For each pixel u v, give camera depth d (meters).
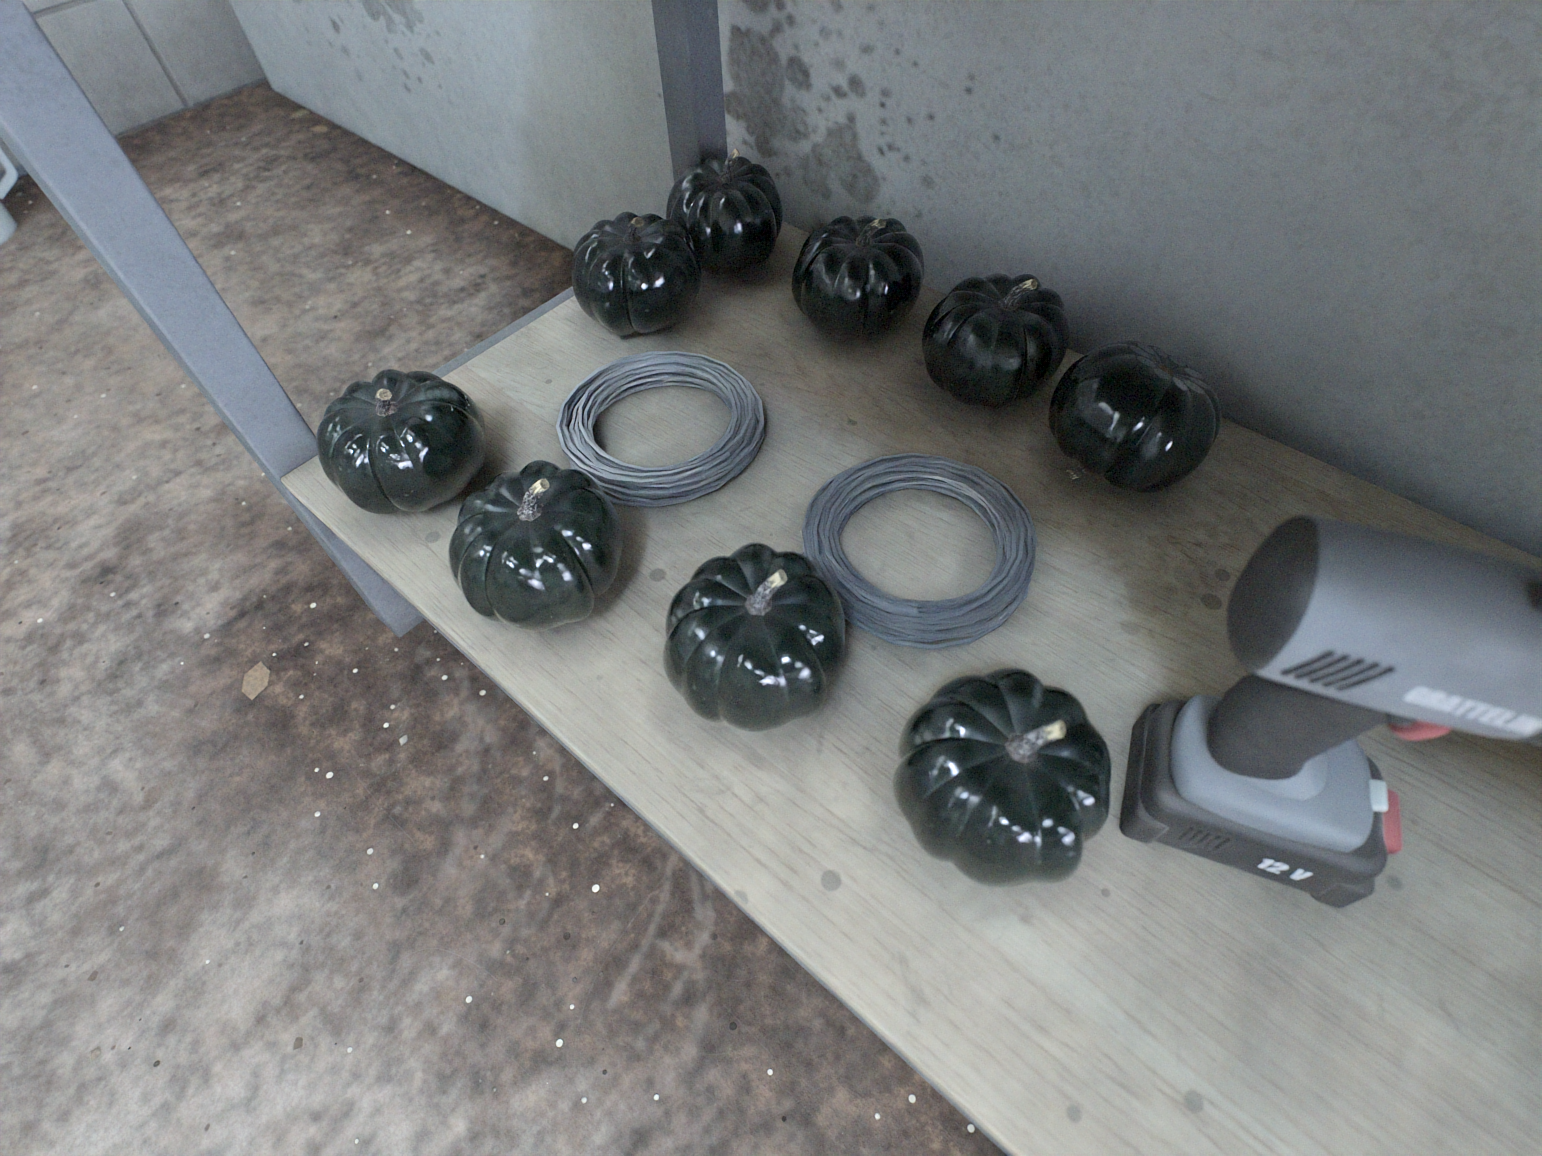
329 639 0.841
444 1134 0.585
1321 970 0.413
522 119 1.120
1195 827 0.421
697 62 0.740
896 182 0.778
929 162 0.741
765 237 0.741
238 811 0.733
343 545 0.722
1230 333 0.657
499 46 1.051
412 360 1.106
